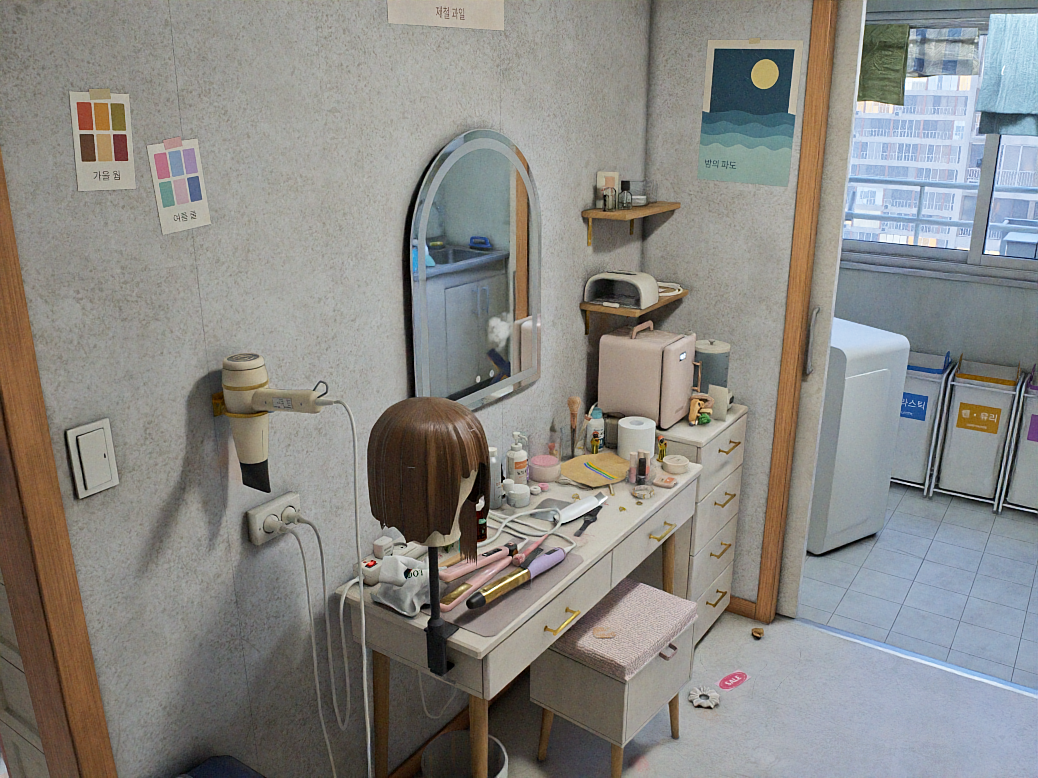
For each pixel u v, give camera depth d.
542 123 2.350
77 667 1.465
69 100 1.294
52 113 1.277
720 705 2.665
